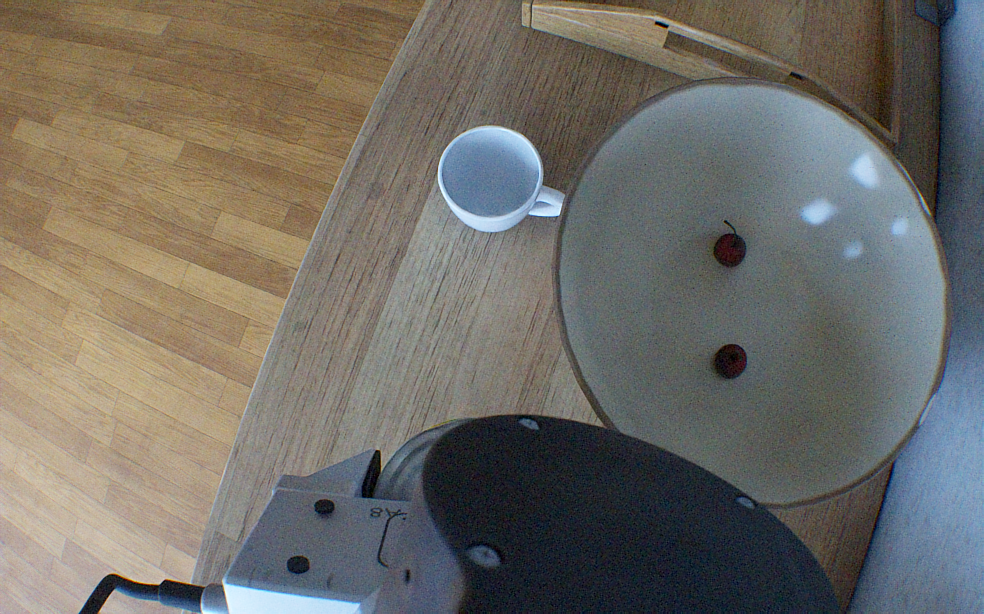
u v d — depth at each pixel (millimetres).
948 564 291
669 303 415
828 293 401
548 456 86
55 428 1224
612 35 441
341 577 149
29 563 1157
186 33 1422
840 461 323
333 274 432
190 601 151
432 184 444
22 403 1236
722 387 403
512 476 77
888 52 445
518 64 462
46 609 1134
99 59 1421
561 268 331
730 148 389
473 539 61
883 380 346
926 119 451
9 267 1307
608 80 458
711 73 439
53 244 1315
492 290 428
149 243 1306
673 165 392
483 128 390
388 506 184
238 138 1352
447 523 62
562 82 458
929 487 344
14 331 1273
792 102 353
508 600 54
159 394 1238
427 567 62
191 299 1278
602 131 450
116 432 1222
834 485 306
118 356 1256
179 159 1346
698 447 355
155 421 1226
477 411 412
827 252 398
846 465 317
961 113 419
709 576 67
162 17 1438
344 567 153
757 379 404
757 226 422
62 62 1428
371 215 440
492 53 465
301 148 1341
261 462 407
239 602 143
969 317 357
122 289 1286
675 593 62
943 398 363
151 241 1307
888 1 459
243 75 1386
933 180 440
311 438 410
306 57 1390
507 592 55
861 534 387
